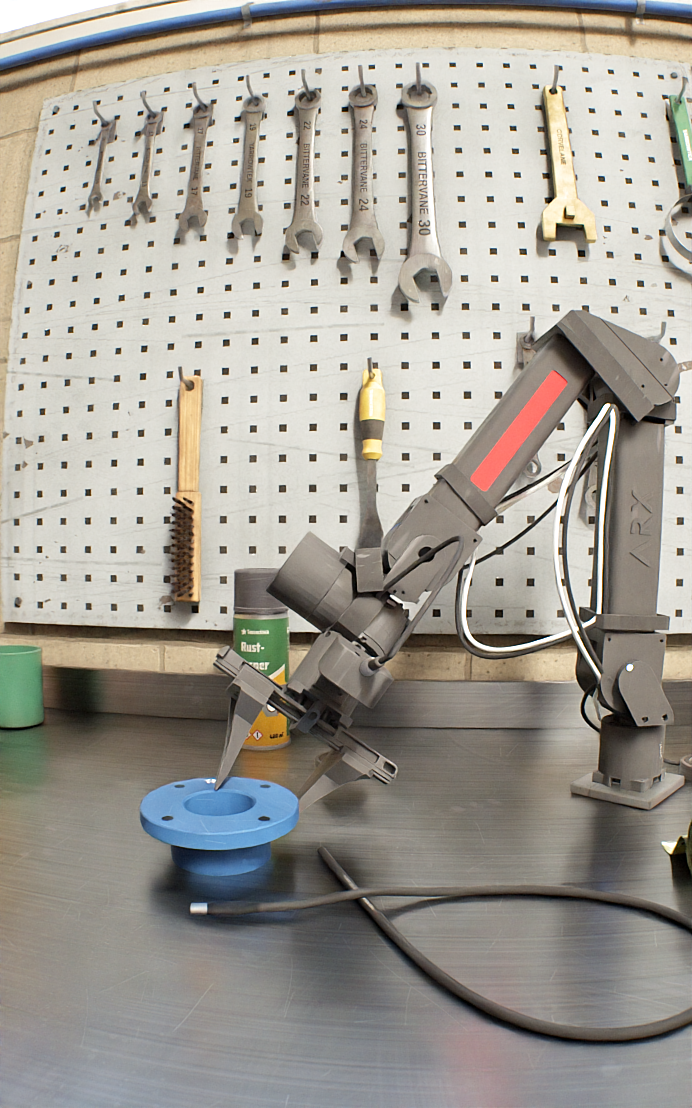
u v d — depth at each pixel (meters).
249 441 0.873
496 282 0.834
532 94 0.820
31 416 0.909
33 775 0.639
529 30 0.837
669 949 0.338
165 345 0.884
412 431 0.850
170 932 0.375
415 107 0.819
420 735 0.828
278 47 0.881
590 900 0.408
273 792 0.514
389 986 0.326
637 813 0.551
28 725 0.809
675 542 0.816
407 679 0.871
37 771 0.652
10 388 0.912
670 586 0.817
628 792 0.577
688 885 0.412
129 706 0.906
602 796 0.588
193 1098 0.234
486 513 0.567
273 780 0.663
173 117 0.878
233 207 0.872
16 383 0.911
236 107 0.867
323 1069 0.258
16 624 0.941
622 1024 0.276
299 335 0.864
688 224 0.801
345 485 0.883
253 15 0.846
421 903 0.419
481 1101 0.234
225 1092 0.240
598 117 0.810
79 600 0.905
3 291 0.936
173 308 0.882
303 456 0.866
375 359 0.853
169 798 0.493
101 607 0.901
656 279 0.810
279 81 0.860
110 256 0.891
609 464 0.558
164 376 0.885
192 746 0.771
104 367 0.895
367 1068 0.259
